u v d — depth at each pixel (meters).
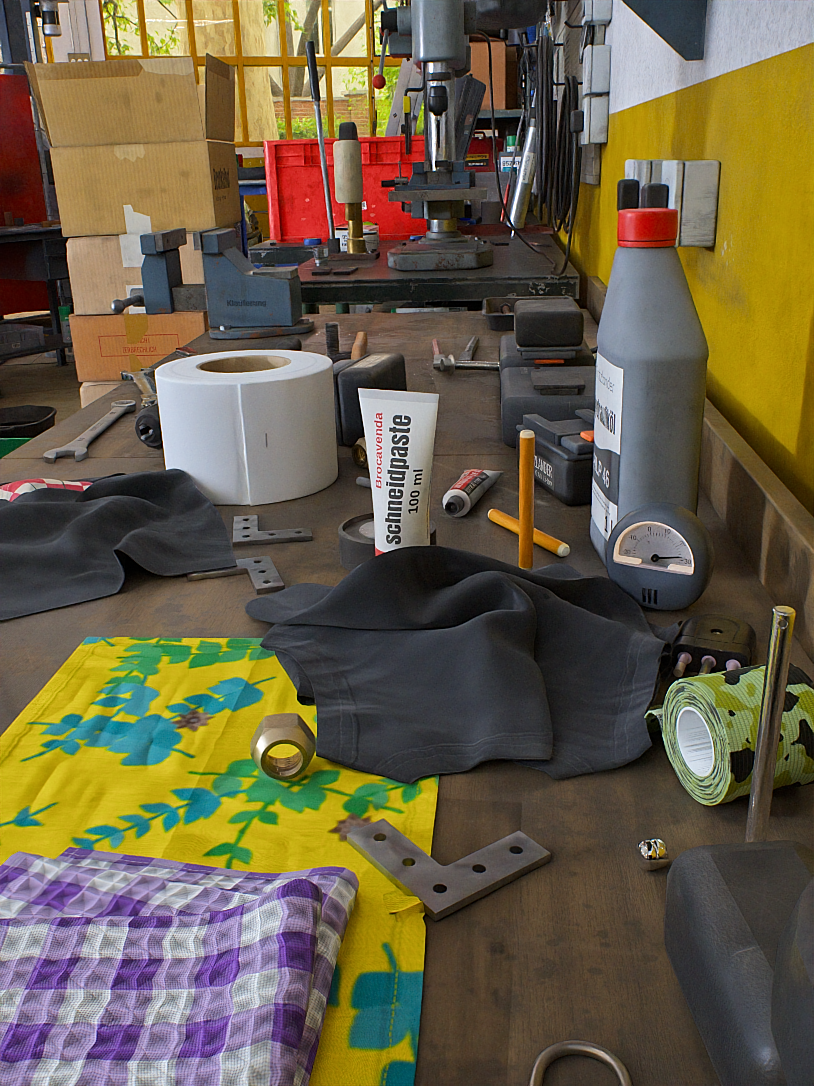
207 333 1.776
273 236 3.431
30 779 0.489
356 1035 0.340
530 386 1.045
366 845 0.426
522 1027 0.343
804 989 0.175
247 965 0.334
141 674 0.588
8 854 0.435
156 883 0.388
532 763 0.489
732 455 0.766
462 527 0.808
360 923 0.389
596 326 1.725
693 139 1.157
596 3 1.919
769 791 0.398
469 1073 0.326
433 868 0.412
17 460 1.033
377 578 0.585
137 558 0.714
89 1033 0.315
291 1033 0.311
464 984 0.361
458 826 0.447
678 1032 0.339
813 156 0.727
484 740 0.501
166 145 1.957
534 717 0.510
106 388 2.093
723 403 1.009
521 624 0.570
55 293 6.329
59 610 0.678
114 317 2.063
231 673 0.585
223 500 0.874
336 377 1.022
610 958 0.371
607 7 1.919
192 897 0.381
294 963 0.332
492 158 5.677
